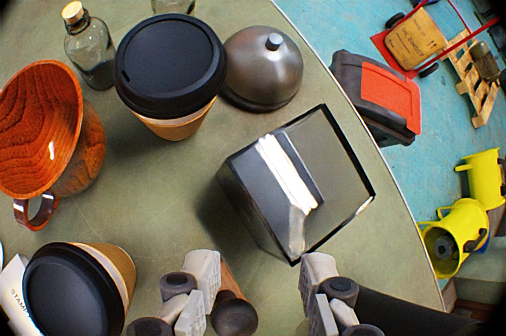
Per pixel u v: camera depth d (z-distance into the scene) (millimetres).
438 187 1486
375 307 166
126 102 128
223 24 255
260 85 211
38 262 93
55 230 186
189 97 125
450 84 1736
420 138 1506
